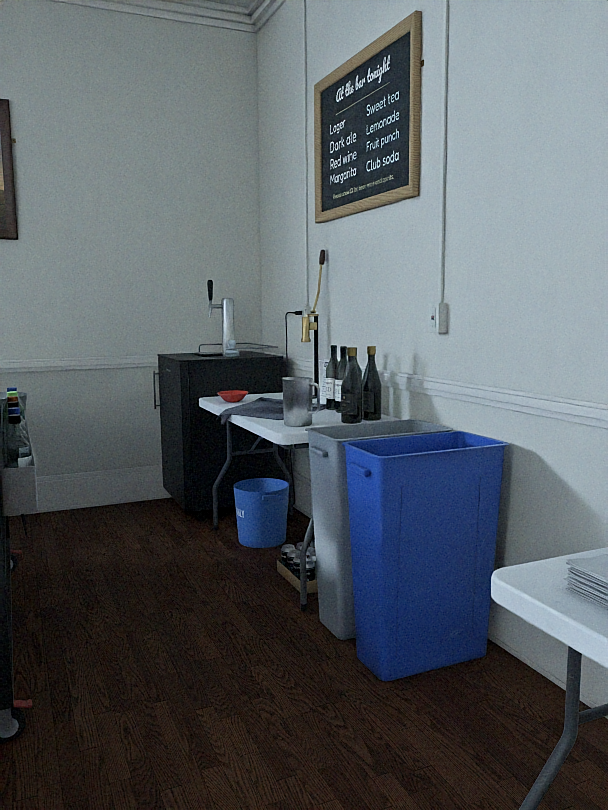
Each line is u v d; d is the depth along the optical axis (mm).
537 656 2282
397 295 2975
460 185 2523
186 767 1823
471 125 2443
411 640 2239
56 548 3517
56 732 1980
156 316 4291
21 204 3910
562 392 2121
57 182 3971
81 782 1769
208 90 4250
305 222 3785
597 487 2017
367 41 3073
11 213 3868
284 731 1974
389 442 2378
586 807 1663
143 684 2229
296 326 4031
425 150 2713
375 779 1769
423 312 2798
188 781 1768
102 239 4108
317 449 2472
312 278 3780
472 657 2358
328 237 3563
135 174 4138
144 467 4368
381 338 3125
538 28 2118
